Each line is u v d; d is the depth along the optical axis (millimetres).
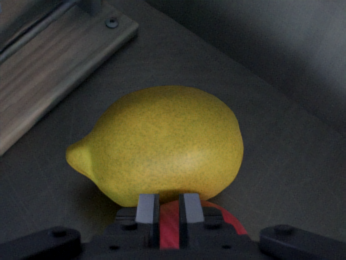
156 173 309
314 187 384
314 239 144
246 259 65
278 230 149
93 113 393
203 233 151
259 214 370
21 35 378
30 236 148
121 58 419
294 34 494
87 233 350
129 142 311
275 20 500
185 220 166
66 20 416
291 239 145
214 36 573
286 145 398
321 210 376
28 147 374
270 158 392
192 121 315
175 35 436
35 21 413
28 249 138
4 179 361
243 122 404
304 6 463
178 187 315
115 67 415
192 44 433
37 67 392
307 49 493
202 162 313
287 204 375
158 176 310
